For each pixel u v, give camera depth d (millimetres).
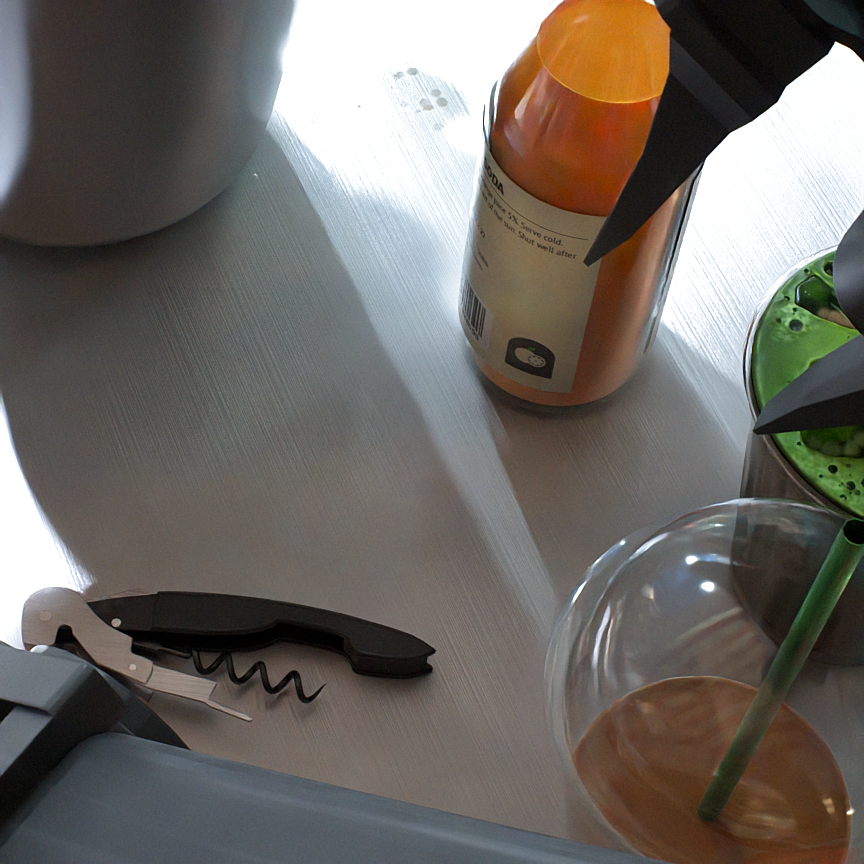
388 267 641
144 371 614
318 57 688
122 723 271
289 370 617
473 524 593
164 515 587
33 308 624
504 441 609
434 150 669
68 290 628
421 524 591
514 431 611
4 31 498
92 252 637
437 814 191
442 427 610
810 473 487
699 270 649
